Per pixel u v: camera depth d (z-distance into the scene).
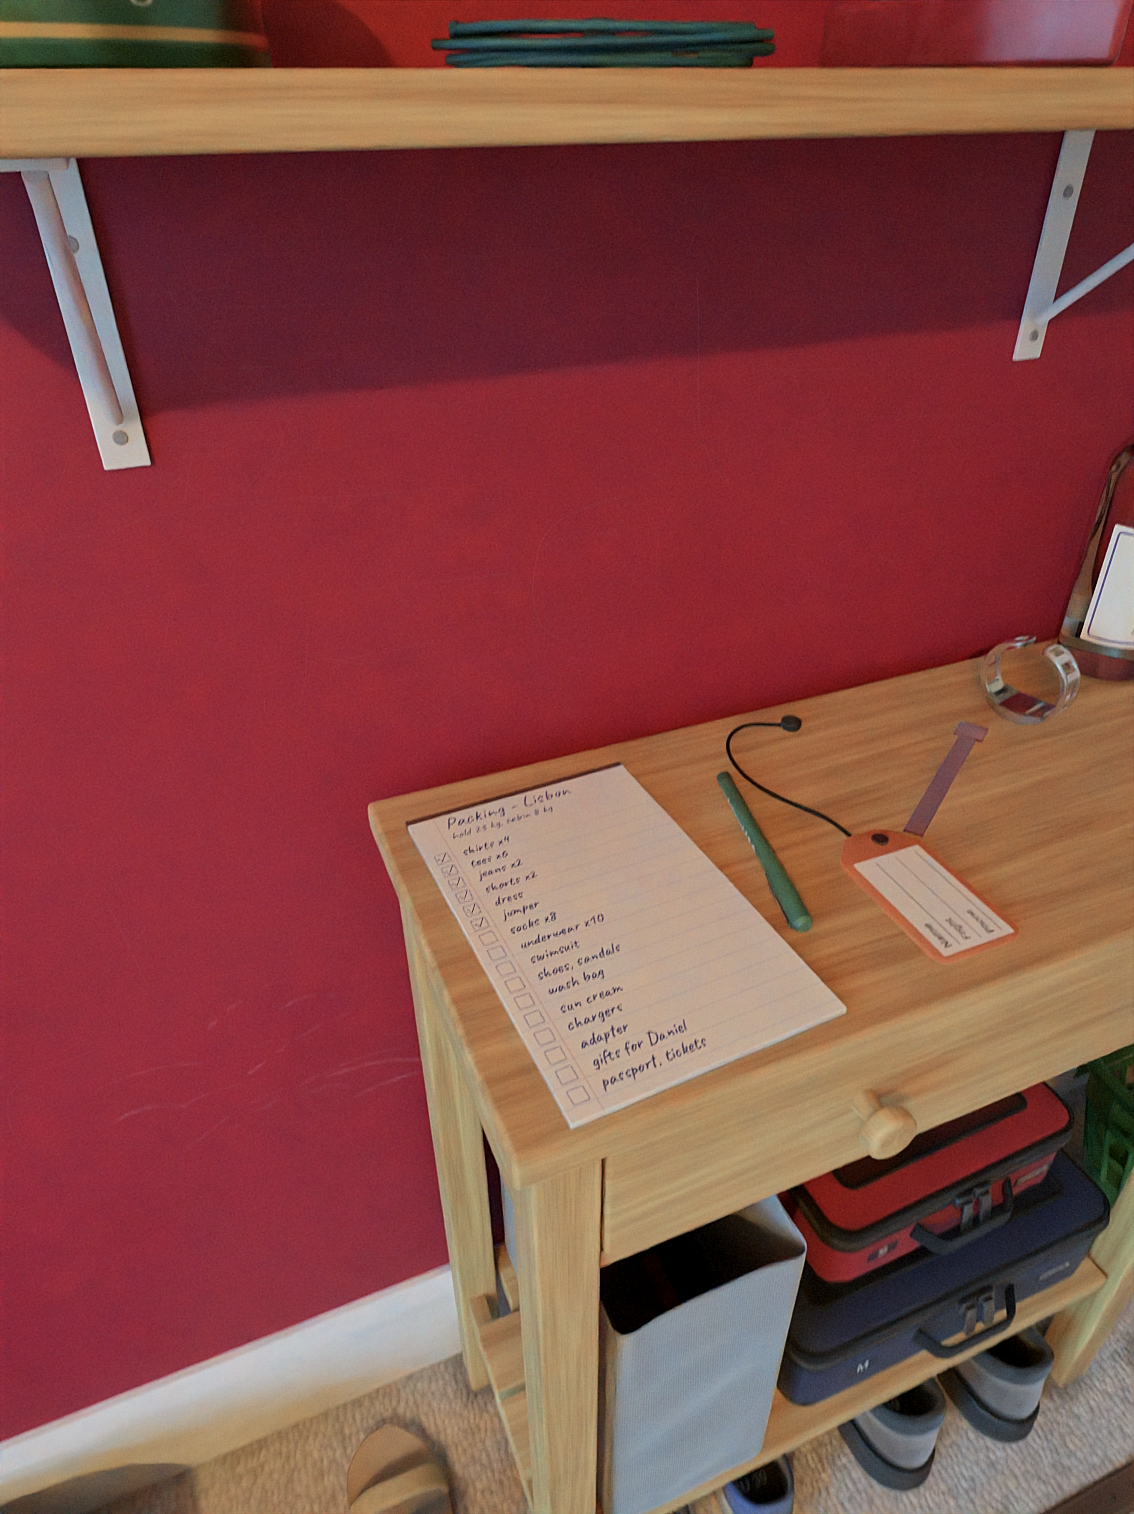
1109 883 0.552
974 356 0.658
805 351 0.607
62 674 0.534
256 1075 0.744
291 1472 0.952
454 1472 0.951
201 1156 0.766
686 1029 0.463
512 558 0.603
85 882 0.604
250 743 0.599
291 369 0.499
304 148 0.285
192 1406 0.904
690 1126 0.470
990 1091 0.579
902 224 0.589
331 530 0.550
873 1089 0.522
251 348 0.487
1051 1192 0.871
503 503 0.582
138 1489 0.940
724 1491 0.909
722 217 0.544
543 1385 0.553
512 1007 0.475
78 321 0.387
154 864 0.616
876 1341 0.780
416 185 0.478
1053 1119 0.838
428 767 0.659
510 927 0.521
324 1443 0.972
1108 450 0.752
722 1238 0.765
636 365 0.570
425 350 0.520
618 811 0.605
